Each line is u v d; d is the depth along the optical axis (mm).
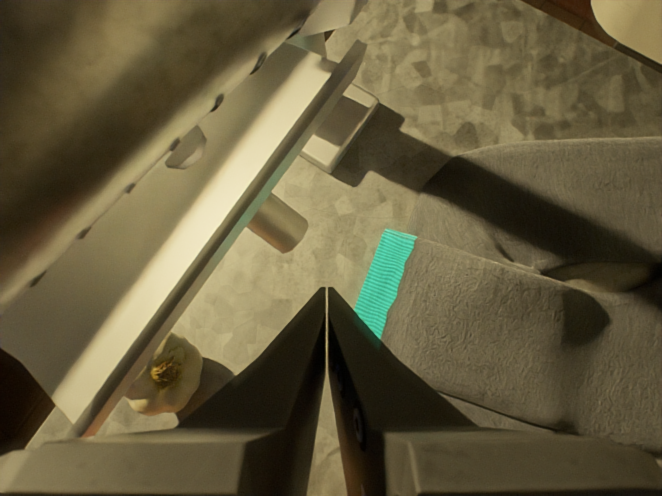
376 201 311
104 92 64
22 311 121
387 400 77
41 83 59
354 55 106
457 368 272
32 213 67
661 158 292
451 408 75
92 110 64
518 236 291
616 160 294
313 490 280
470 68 324
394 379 83
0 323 121
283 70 127
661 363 269
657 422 263
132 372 101
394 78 327
